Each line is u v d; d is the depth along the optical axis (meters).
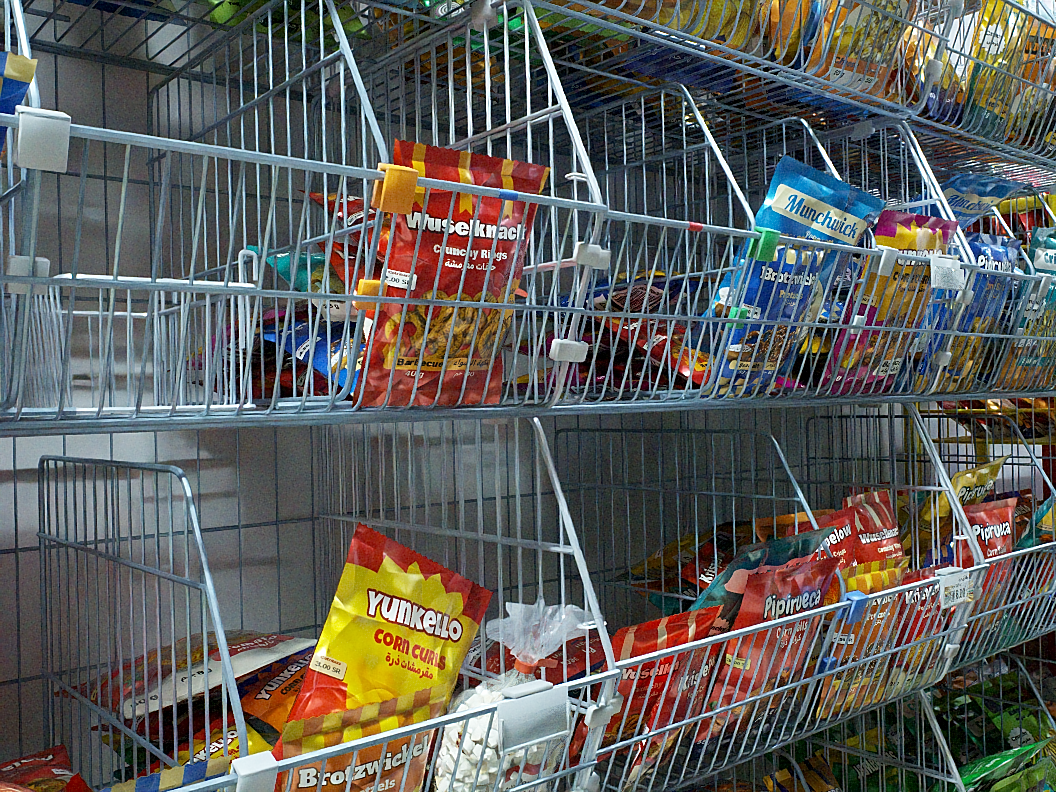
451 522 1.474
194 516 0.707
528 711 0.777
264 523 1.200
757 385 1.113
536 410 0.900
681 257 1.719
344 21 1.016
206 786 0.613
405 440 1.425
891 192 2.036
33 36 1.032
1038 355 1.588
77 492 1.136
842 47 1.268
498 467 0.990
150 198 1.102
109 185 1.167
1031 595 1.658
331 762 0.695
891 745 1.795
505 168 0.809
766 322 1.069
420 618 0.824
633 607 1.719
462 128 1.419
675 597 1.317
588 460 1.657
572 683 0.813
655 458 1.763
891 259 1.173
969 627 1.430
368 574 0.792
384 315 0.780
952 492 1.350
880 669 1.239
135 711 0.814
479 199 0.767
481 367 0.852
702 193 1.681
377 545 0.805
